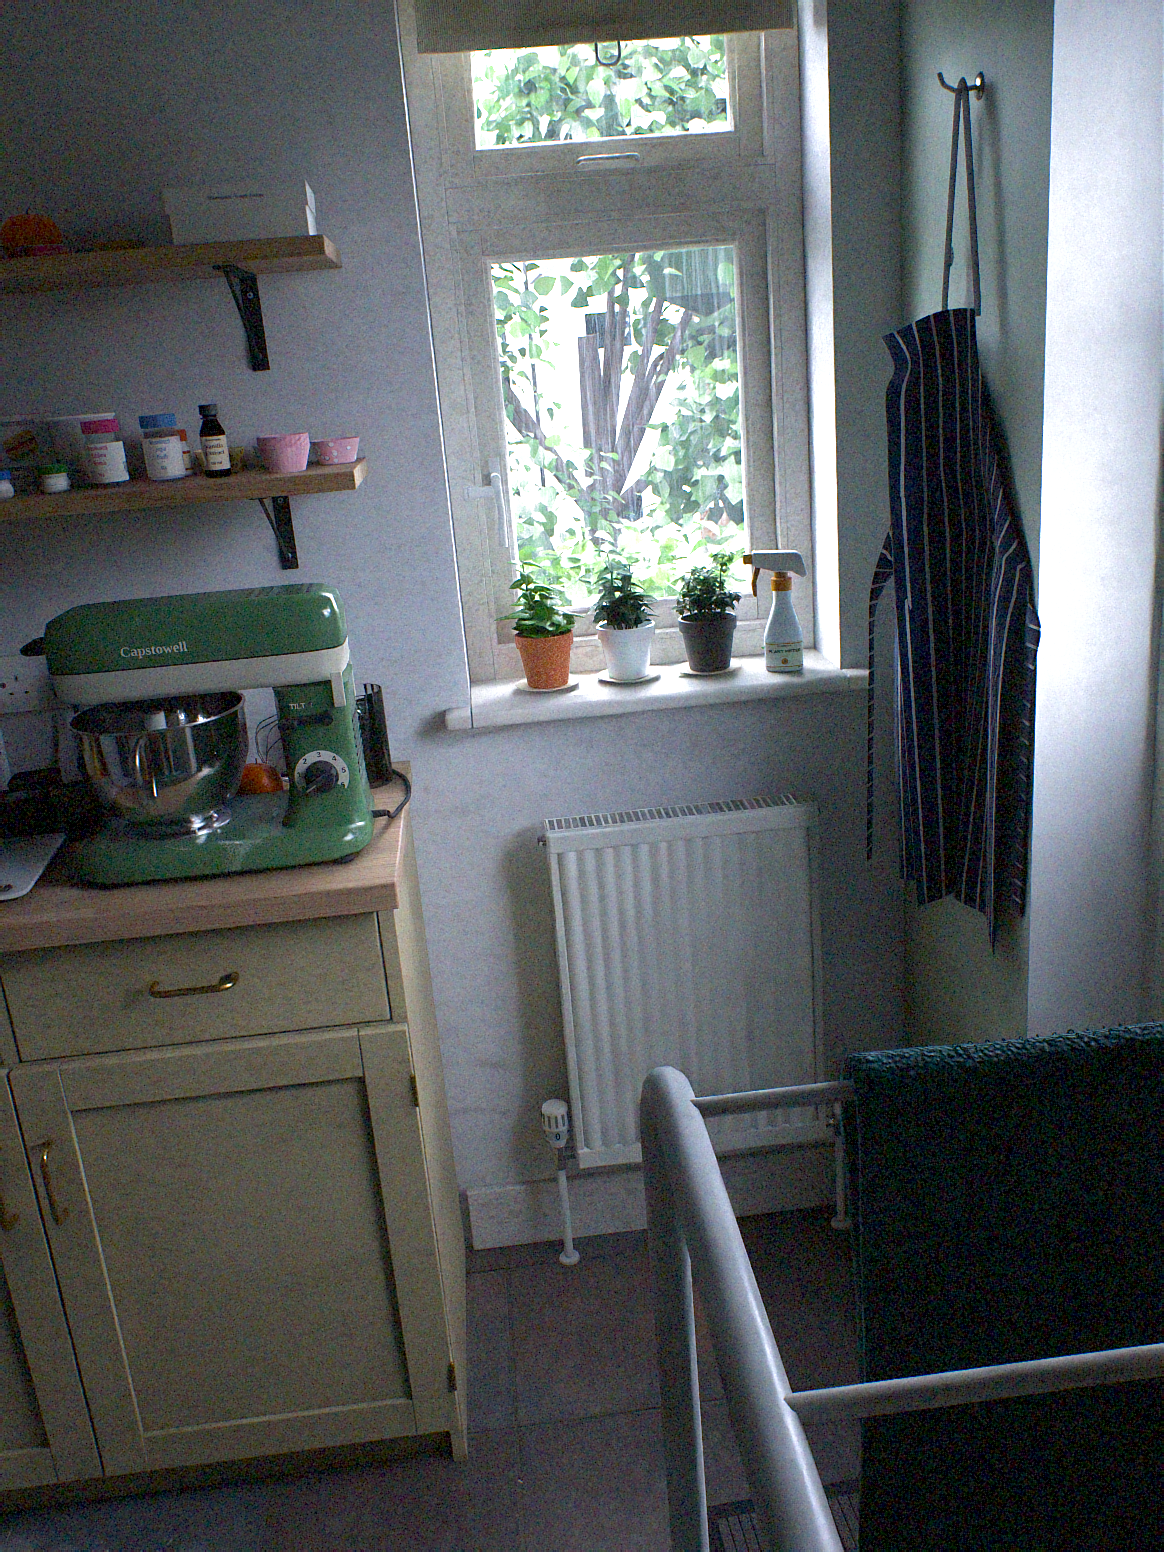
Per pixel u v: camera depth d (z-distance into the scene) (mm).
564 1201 2205
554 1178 2270
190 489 1650
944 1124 424
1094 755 1595
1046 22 1363
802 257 2005
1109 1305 446
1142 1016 1700
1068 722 1579
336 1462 1860
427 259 1958
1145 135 1388
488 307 2017
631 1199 2285
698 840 2016
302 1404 1786
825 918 2175
